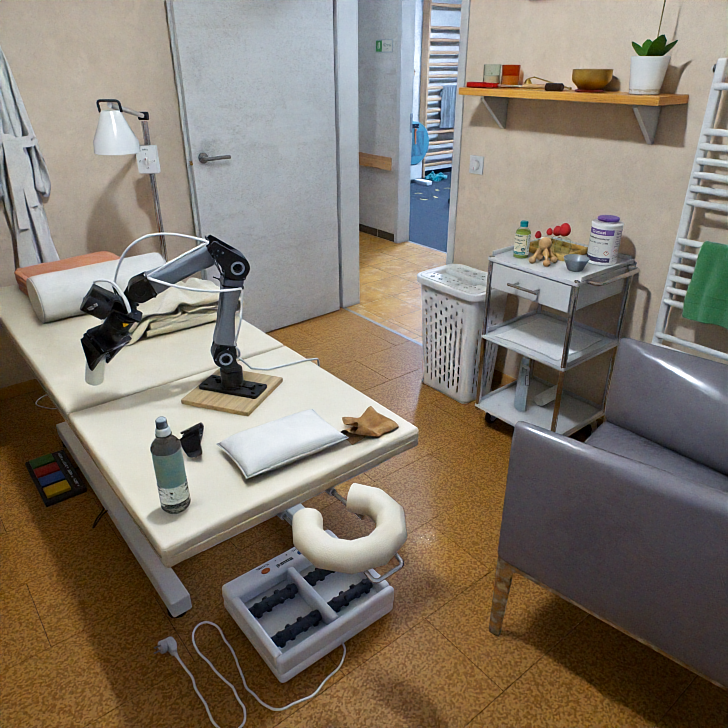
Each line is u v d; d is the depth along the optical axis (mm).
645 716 1548
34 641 1749
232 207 3251
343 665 1679
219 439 1571
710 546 1210
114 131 2278
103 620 1816
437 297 2823
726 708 1566
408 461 2523
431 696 1597
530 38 2453
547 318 2700
